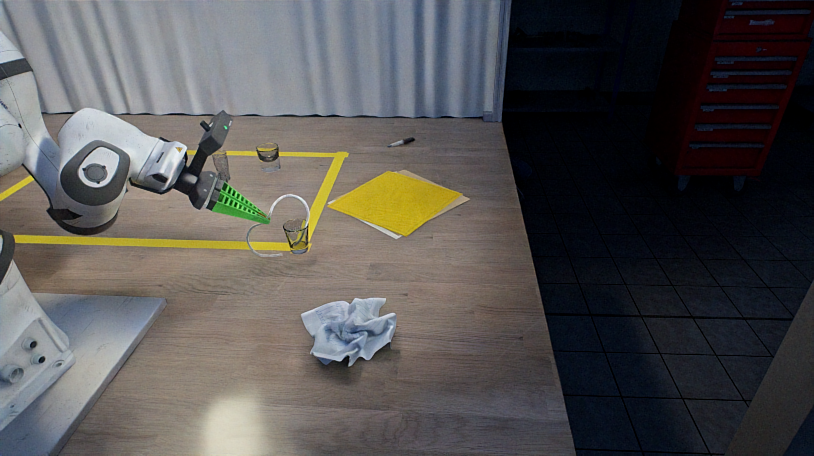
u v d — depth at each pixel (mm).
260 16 1574
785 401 928
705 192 2836
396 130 1603
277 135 1584
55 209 843
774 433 957
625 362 1787
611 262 2293
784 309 2007
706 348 1837
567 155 3294
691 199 2774
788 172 3029
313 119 1702
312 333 825
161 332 842
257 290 932
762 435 992
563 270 2248
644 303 2052
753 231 2489
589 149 3370
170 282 957
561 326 1947
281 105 1733
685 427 1560
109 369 753
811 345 866
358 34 1590
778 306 2022
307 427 682
